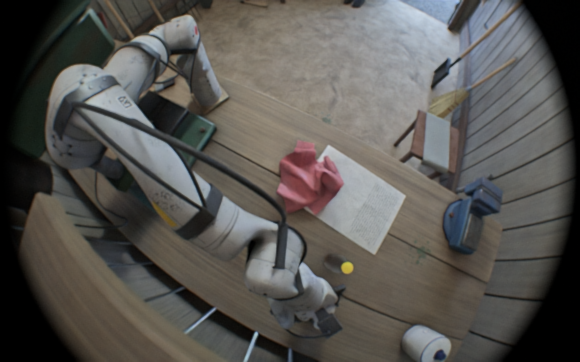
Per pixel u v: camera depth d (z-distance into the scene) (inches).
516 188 26.47
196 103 29.69
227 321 24.86
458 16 75.91
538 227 18.37
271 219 25.36
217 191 10.04
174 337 3.38
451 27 83.77
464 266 23.03
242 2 86.82
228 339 20.54
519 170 26.97
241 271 23.53
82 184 26.37
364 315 21.85
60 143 6.24
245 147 28.04
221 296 22.57
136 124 4.74
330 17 83.71
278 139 28.38
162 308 18.88
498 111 38.92
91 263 3.63
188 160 26.07
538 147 22.90
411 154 47.47
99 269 3.69
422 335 18.06
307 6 86.26
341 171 27.05
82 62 10.23
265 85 71.51
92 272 3.39
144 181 7.77
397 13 87.33
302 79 72.30
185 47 19.36
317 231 24.95
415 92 71.67
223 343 19.18
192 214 8.84
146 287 20.66
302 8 85.67
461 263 23.19
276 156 27.68
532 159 23.97
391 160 27.57
